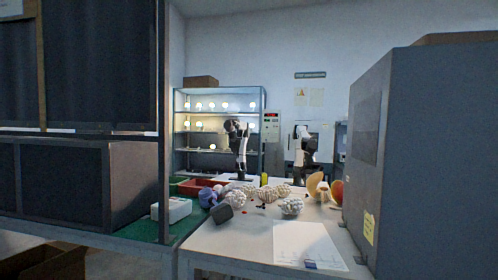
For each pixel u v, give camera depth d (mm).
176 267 676
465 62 449
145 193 861
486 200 455
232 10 3333
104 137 688
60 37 721
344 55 3053
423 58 467
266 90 3358
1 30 777
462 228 469
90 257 1737
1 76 792
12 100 795
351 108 818
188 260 636
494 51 436
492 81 440
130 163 775
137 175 812
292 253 622
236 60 3447
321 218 897
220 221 801
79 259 1297
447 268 481
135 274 1549
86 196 723
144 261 1705
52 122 747
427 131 473
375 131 556
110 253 1801
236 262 596
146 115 654
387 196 501
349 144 823
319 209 1005
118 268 1610
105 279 1489
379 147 529
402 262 502
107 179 693
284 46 3249
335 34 3064
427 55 465
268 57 3318
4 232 1457
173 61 3326
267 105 3369
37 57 734
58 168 746
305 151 1158
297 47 3203
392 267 508
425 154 477
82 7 696
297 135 1335
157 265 1660
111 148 692
